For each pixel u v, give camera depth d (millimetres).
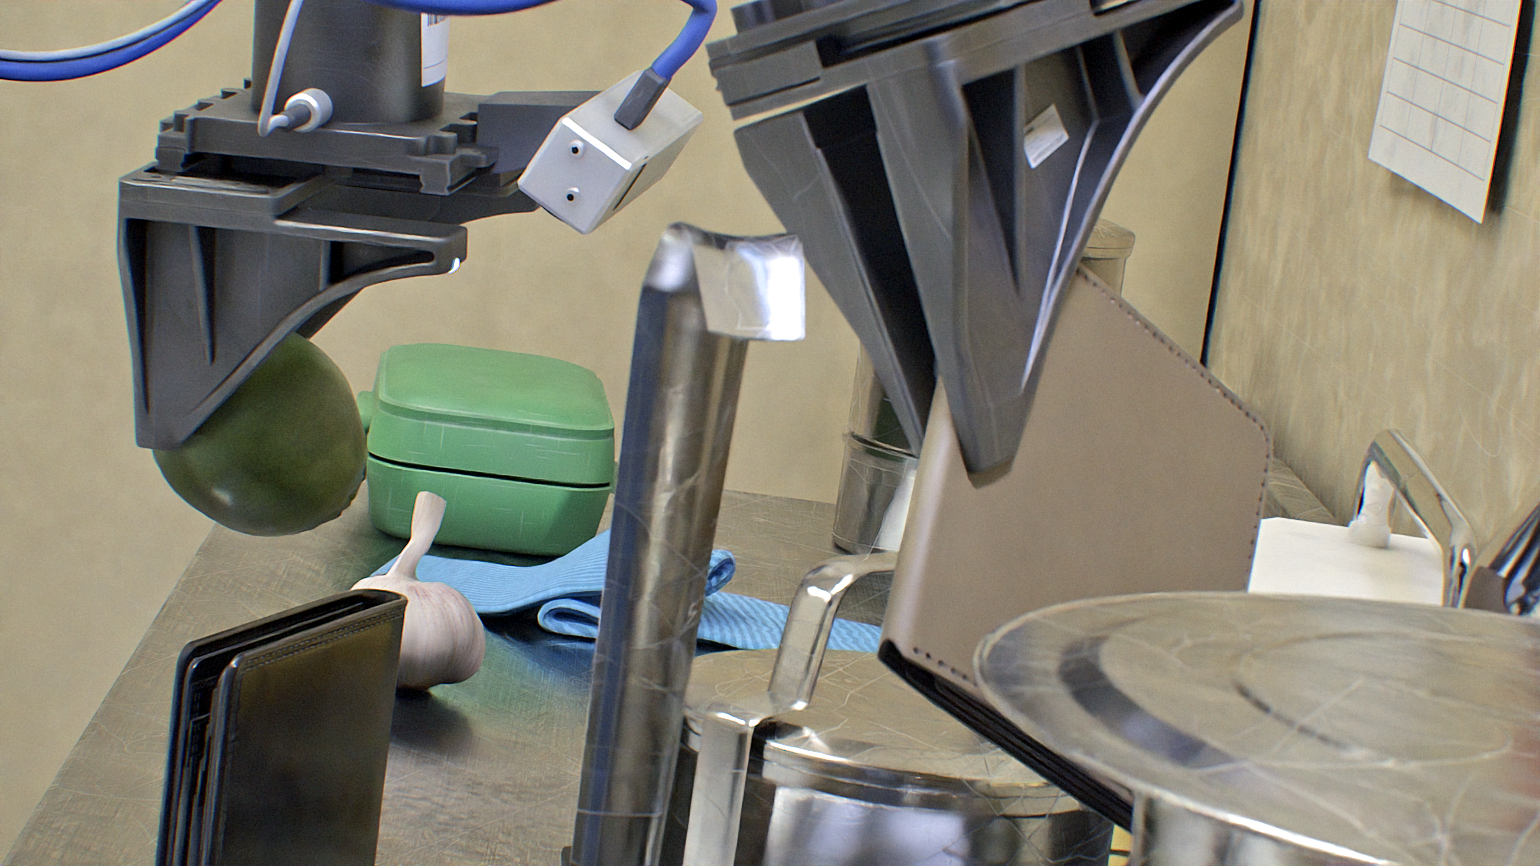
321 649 1018
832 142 736
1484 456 1291
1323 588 923
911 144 715
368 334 1913
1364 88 1595
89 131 1890
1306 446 1625
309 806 1028
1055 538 751
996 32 716
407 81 1058
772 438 1928
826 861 878
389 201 1123
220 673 990
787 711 886
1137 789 505
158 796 1145
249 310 1061
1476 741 543
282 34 1002
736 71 742
